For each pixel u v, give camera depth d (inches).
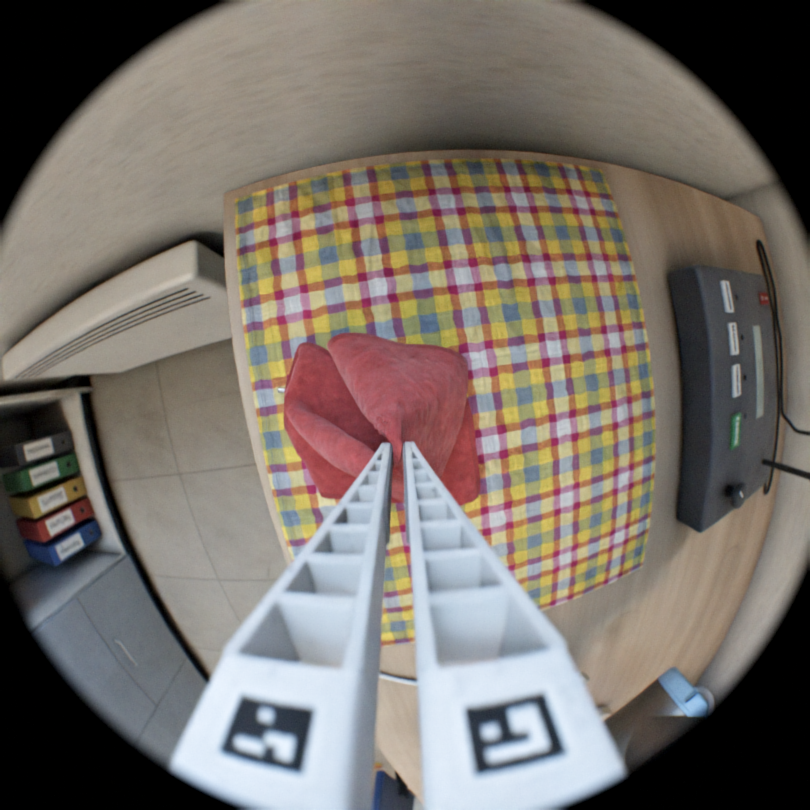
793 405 9.90
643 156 9.76
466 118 8.74
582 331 9.18
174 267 12.00
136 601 33.05
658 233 9.00
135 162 6.26
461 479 9.12
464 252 8.79
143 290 11.99
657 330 9.37
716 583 11.30
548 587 10.12
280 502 9.29
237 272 8.55
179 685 32.02
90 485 33.63
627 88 5.51
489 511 9.62
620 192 8.77
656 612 10.96
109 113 3.57
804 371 8.66
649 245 9.03
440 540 2.68
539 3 2.90
